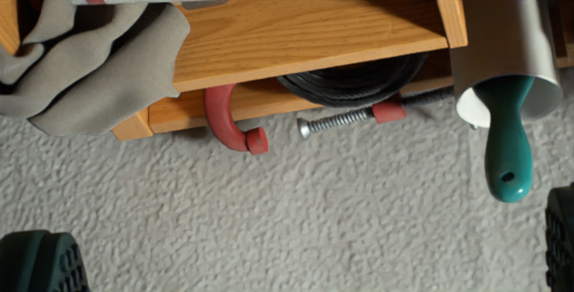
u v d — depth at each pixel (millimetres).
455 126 1098
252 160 1130
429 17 901
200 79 922
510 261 1034
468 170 1077
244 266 1085
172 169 1143
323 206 1094
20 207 1165
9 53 883
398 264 1053
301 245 1082
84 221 1142
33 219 1157
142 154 1158
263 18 932
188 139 1155
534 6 979
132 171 1152
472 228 1053
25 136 1198
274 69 914
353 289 1052
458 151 1087
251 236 1095
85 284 231
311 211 1095
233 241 1097
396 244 1062
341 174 1104
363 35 906
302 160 1119
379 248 1064
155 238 1116
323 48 909
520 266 1030
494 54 954
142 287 1100
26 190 1171
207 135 1153
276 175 1117
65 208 1153
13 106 905
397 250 1059
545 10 990
